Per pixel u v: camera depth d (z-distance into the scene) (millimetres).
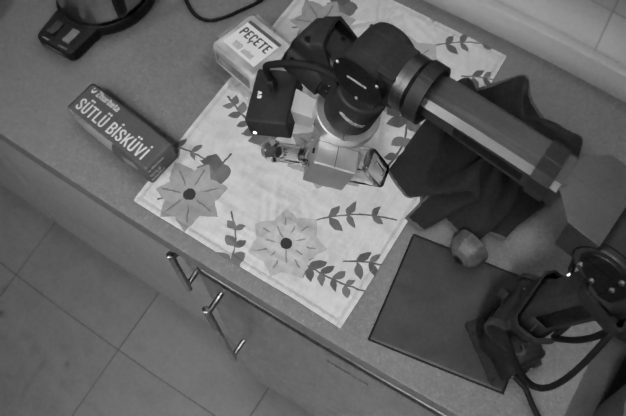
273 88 754
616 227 561
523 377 770
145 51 1181
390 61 627
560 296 711
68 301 1958
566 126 1101
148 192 1070
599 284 589
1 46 1203
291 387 1568
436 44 1169
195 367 1875
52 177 1386
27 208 2081
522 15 1120
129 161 1057
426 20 1190
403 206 1050
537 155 584
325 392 1363
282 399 1835
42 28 1182
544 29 1107
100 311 1944
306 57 699
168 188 1072
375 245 1026
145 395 1846
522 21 1114
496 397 932
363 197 1057
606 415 1628
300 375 1358
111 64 1173
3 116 1139
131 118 1072
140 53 1180
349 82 656
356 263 1016
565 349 955
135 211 1060
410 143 1075
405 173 1048
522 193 1050
